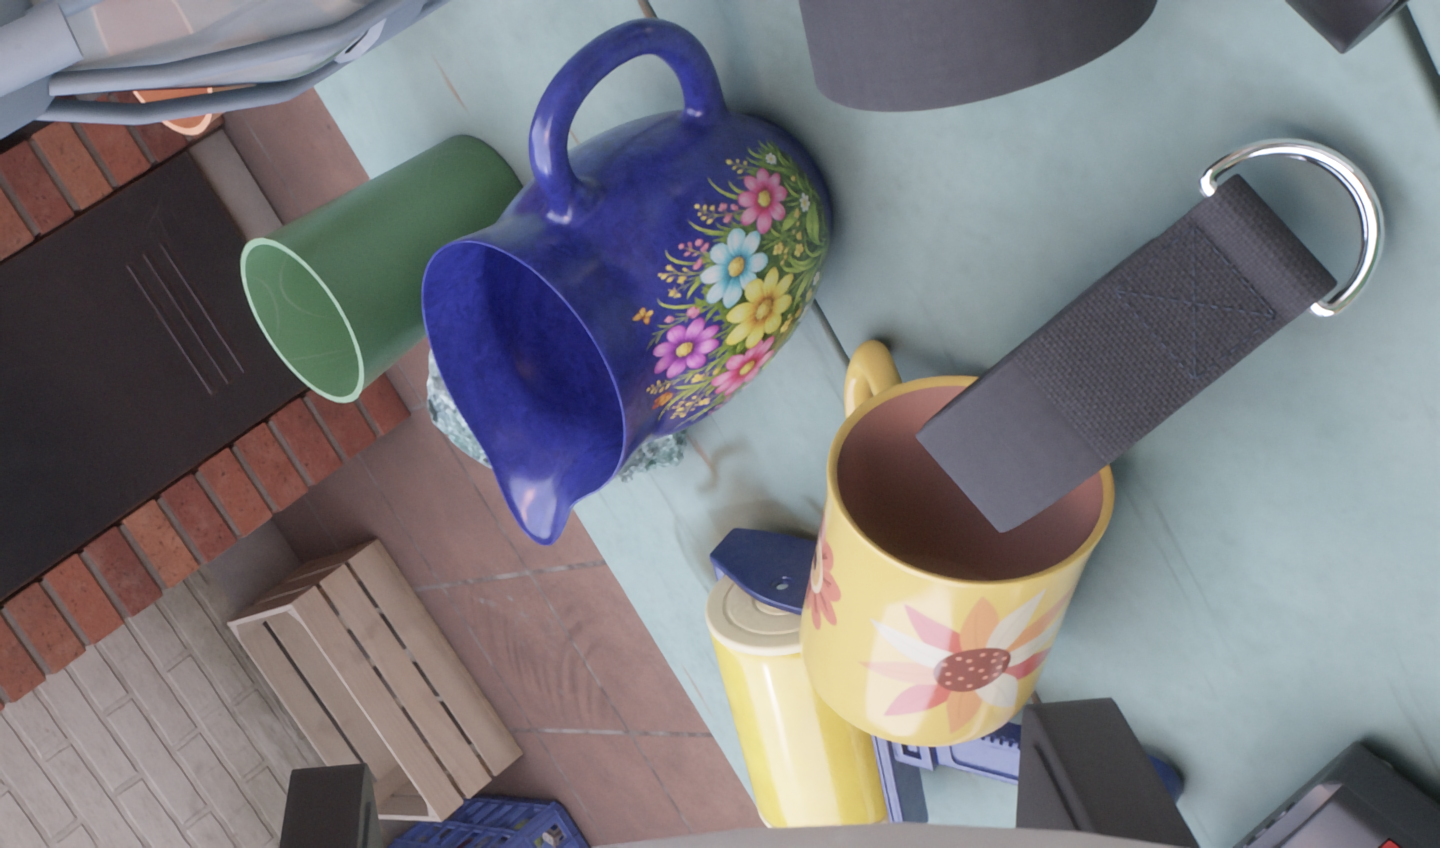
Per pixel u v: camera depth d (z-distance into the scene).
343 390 0.720
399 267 0.682
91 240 2.396
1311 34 0.423
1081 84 0.481
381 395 2.566
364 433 2.553
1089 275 0.518
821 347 0.631
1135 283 0.447
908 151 0.543
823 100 0.558
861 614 0.562
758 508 0.720
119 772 3.161
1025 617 0.541
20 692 2.338
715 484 0.734
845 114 0.554
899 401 0.571
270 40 0.429
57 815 3.113
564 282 0.521
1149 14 0.419
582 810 2.989
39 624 2.351
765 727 0.695
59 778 3.116
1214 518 0.537
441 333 0.597
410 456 2.673
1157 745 0.621
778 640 0.666
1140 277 0.447
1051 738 0.085
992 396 0.465
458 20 0.679
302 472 2.518
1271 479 0.512
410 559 2.908
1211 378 0.445
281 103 2.329
